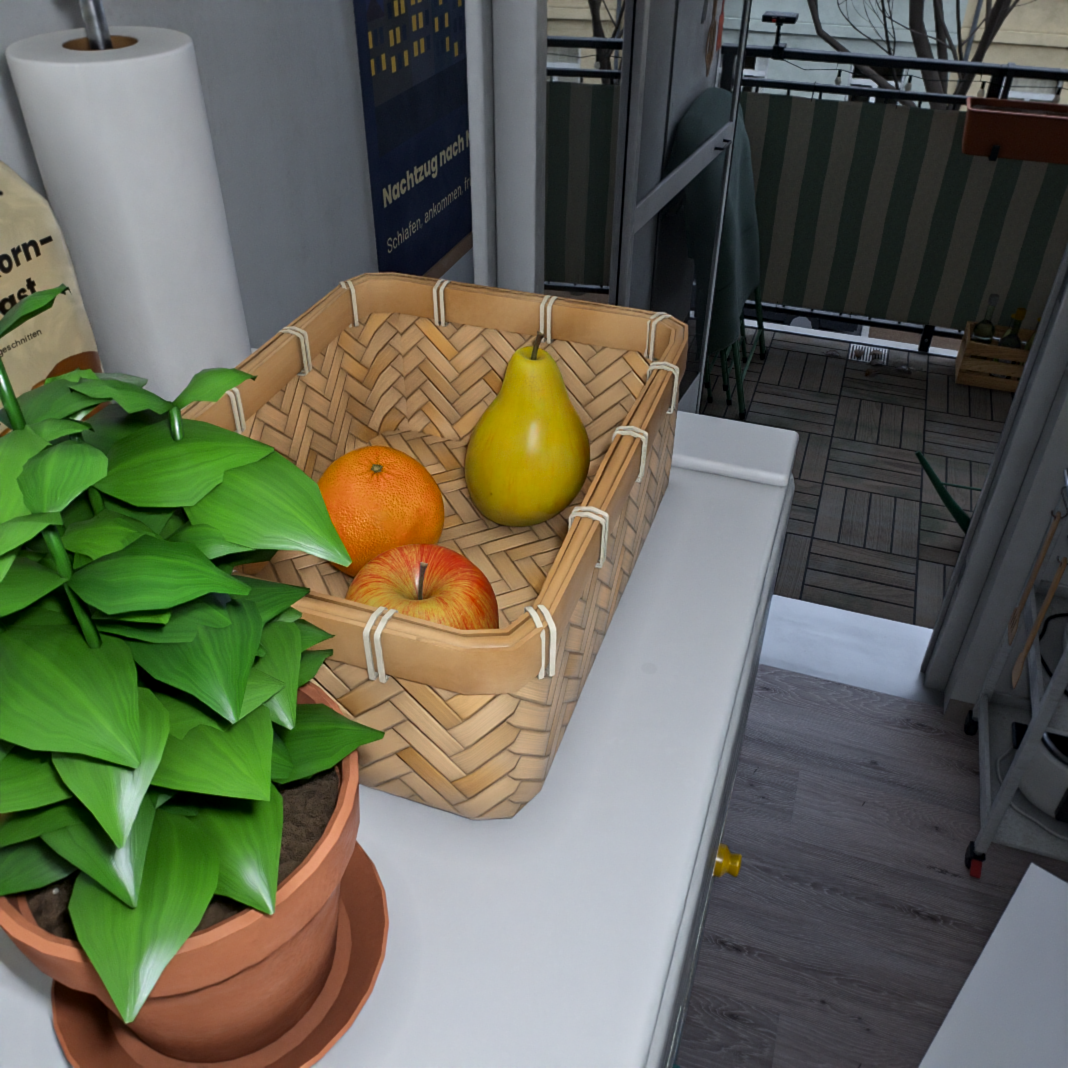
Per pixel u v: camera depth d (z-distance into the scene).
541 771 0.410
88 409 0.242
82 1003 0.346
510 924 0.383
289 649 0.275
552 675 0.372
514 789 0.397
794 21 3.322
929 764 2.242
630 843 0.412
